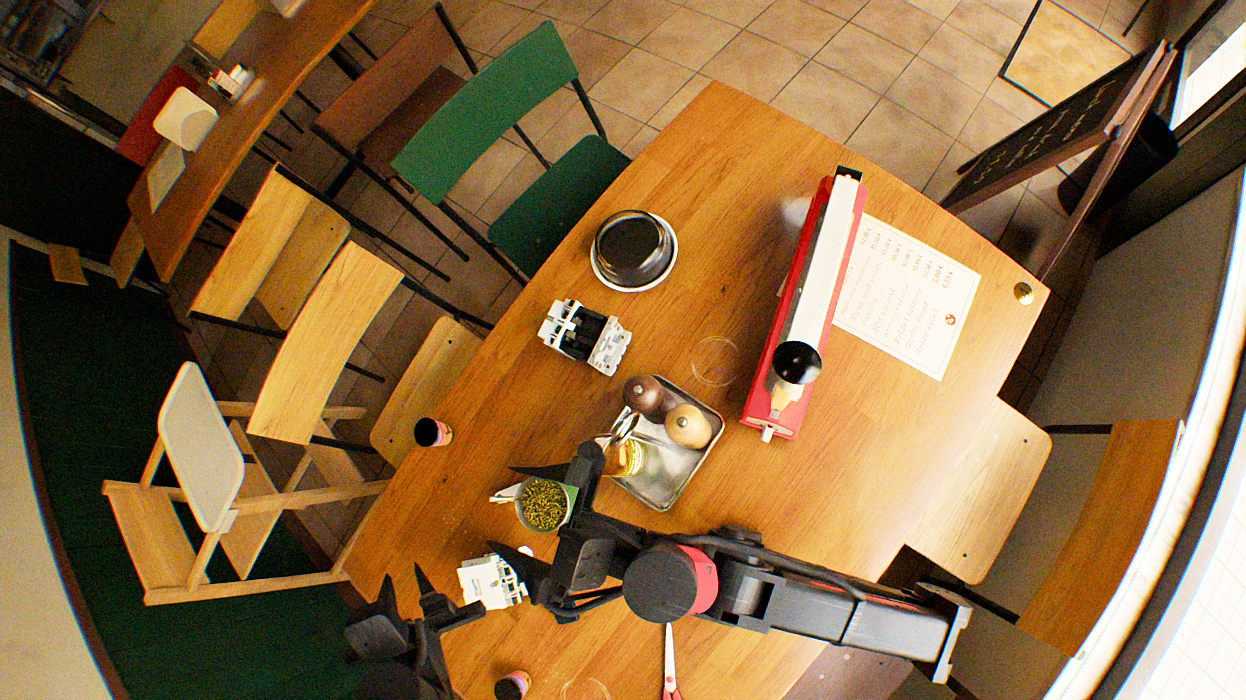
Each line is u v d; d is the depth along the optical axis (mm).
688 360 741
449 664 706
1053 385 1311
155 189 996
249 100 983
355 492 1228
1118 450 723
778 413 615
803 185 766
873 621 422
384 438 1085
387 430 1087
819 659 933
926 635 419
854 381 715
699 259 762
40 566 518
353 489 1211
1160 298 932
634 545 423
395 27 1917
